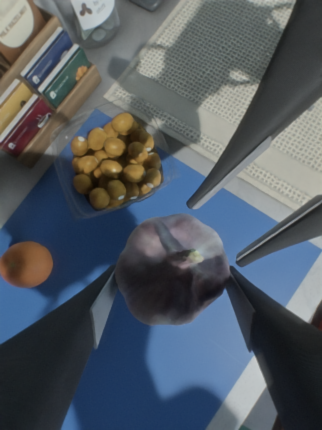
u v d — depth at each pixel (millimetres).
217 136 331
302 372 54
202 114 339
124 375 292
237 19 359
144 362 292
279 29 348
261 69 341
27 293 323
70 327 71
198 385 281
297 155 314
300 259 293
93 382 295
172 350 291
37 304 319
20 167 360
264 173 315
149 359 292
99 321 90
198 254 67
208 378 282
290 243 85
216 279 96
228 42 354
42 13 305
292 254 295
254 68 342
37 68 297
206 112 339
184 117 341
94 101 365
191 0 374
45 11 297
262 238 93
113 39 381
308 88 75
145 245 99
